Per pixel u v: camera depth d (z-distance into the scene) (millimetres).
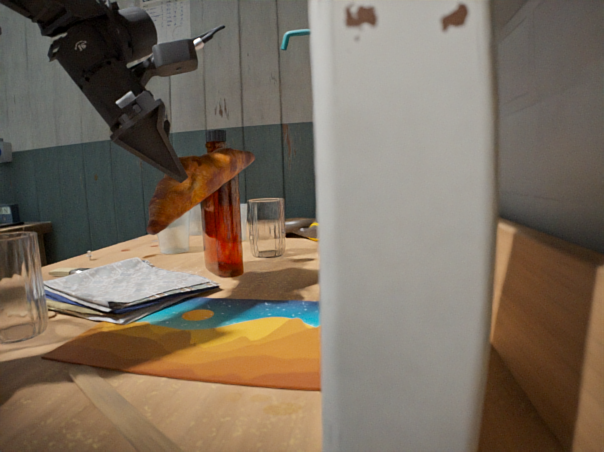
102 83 383
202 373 277
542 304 209
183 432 212
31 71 1516
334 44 117
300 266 616
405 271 123
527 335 229
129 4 1384
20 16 1489
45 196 1591
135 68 413
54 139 1539
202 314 403
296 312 401
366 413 133
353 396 133
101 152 1501
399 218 121
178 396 252
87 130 1500
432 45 111
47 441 199
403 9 111
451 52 110
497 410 215
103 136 1489
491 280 120
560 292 187
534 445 181
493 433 194
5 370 282
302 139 1338
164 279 490
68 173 1549
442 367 125
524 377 229
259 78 1334
